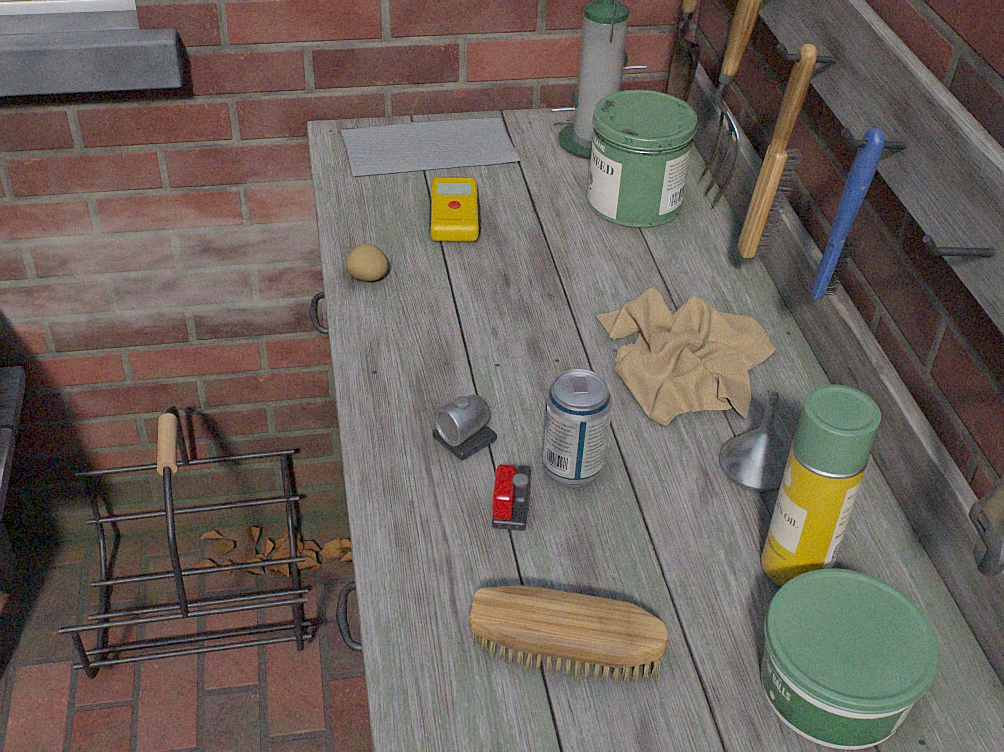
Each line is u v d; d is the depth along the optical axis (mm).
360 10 1696
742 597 1141
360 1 1688
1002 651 1070
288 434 2198
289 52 1719
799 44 1391
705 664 1082
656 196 1574
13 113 1708
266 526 2321
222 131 1781
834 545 1107
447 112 1824
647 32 1794
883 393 1251
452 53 1763
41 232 1840
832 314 1356
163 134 1768
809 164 1449
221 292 1969
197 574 2203
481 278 1507
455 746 1012
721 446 1294
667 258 1553
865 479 1265
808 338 1427
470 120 1795
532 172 1699
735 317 1444
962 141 1069
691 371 1325
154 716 2002
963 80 1103
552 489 1238
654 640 1046
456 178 1631
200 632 2135
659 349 1369
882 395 1254
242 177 1837
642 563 1168
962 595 1129
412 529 1191
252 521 2328
